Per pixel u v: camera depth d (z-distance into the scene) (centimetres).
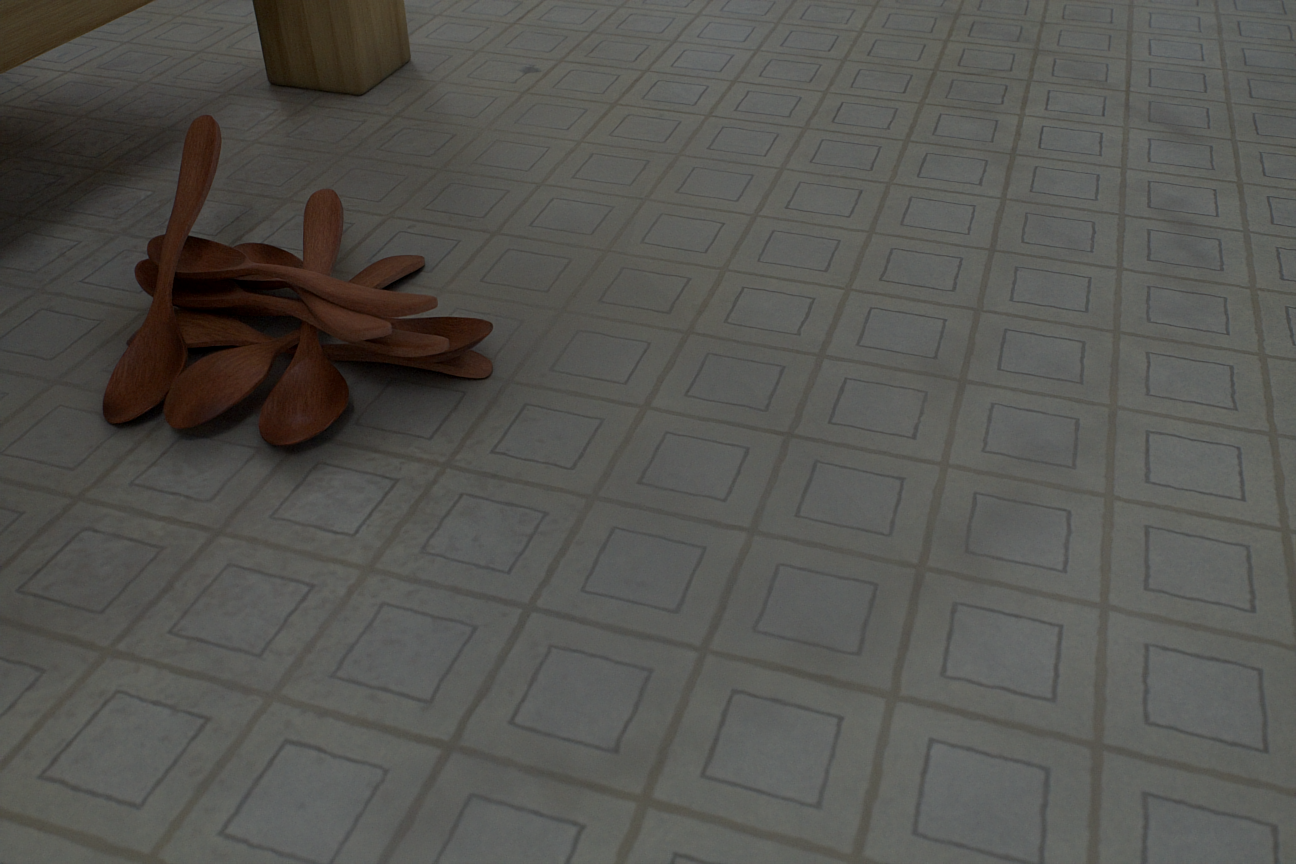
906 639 47.5
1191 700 45.0
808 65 98.0
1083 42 102.2
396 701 45.1
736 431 58.5
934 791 41.8
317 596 49.5
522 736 43.8
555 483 55.3
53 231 75.2
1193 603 49.1
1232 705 44.8
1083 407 60.0
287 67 93.3
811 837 40.4
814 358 63.6
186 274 63.4
